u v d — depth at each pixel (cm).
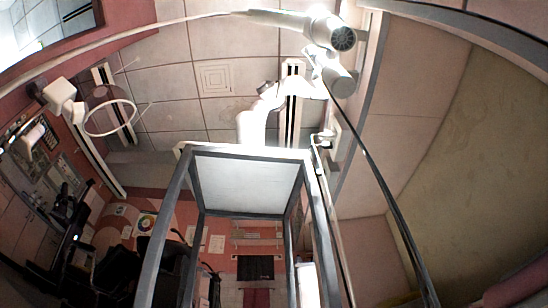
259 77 274.8
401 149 66.8
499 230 30.4
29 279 68.3
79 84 245.4
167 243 134.2
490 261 30.5
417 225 70.7
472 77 41.7
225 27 224.3
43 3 128.1
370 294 67.2
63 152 210.1
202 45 237.8
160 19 206.6
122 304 156.7
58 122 208.7
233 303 222.9
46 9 137.9
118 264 123.3
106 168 279.5
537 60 5.4
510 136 29.8
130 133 223.1
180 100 291.2
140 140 337.7
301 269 165.8
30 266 78.0
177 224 317.7
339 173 61.0
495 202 33.9
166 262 131.8
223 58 253.7
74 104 70.8
